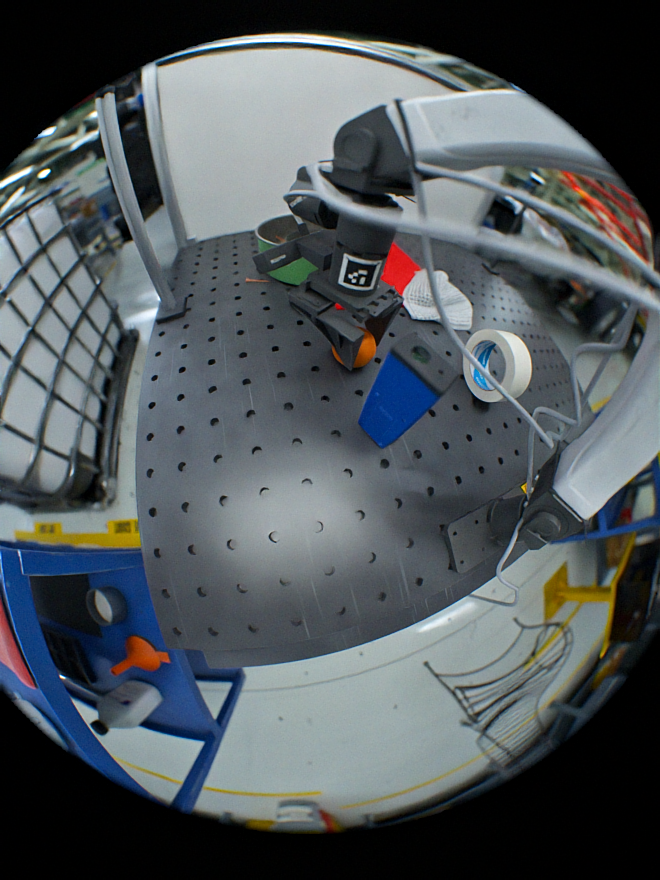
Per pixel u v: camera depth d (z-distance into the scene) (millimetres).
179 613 200
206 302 391
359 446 293
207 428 292
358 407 314
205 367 330
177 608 202
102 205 2975
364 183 106
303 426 300
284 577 240
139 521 239
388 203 133
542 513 148
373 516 260
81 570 186
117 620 296
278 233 443
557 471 142
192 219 448
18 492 435
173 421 294
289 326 368
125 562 290
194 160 279
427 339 378
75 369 701
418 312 398
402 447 295
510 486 278
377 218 66
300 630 205
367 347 297
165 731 171
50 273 423
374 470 282
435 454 293
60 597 296
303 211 178
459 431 309
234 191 409
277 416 303
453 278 496
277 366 334
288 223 432
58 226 346
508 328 434
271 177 394
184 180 325
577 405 123
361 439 297
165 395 309
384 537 251
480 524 247
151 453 274
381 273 209
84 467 704
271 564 234
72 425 674
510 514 211
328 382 327
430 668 622
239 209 467
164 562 223
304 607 217
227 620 204
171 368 328
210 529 245
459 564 227
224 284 416
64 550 359
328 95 153
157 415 296
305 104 181
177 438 285
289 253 228
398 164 82
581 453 108
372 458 288
